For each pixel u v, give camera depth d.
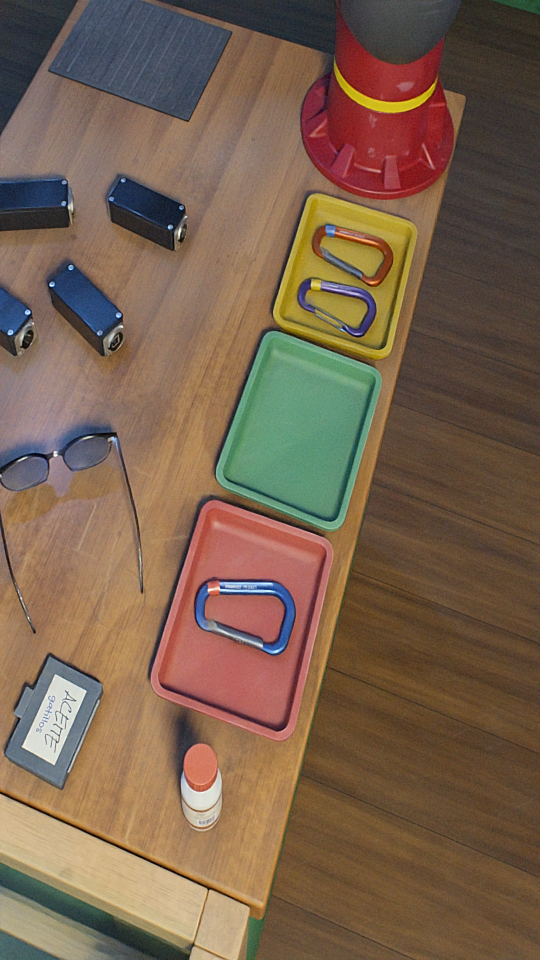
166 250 1.155
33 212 1.141
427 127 1.206
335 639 1.945
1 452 1.016
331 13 2.864
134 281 1.131
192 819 0.824
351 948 1.680
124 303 1.115
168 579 0.955
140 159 1.224
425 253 1.169
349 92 1.166
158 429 1.037
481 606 1.991
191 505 0.995
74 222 1.170
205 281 1.135
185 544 0.974
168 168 1.219
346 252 1.160
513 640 1.958
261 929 1.555
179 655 0.916
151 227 1.141
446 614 1.979
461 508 2.097
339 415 1.050
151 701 0.897
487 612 1.985
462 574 2.023
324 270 1.146
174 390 1.061
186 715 0.892
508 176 2.575
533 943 1.694
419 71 1.130
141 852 0.837
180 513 0.990
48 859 0.830
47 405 1.046
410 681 1.910
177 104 1.269
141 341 1.091
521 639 1.960
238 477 1.009
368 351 1.068
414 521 2.077
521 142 2.637
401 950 1.681
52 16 2.810
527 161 2.604
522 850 1.767
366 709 1.880
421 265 1.160
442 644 1.948
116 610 0.938
